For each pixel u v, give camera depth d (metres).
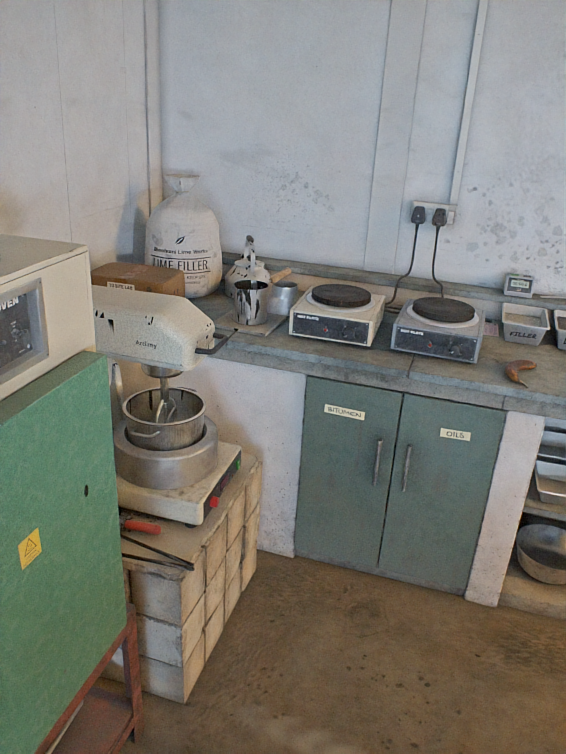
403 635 2.089
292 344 2.064
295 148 2.474
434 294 2.441
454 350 1.955
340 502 2.215
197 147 2.588
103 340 1.681
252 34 2.354
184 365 1.647
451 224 2.372
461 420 1.962
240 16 2.341
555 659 2.025
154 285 2.127
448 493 2.075
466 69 2.192
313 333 2.083
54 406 1.019
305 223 2.580
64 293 1.082
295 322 2.085
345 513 2.227
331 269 2.555
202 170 2.620
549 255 2.351
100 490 1.208
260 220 2.631
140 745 1.690
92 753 1.535
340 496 2.205
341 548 2.293
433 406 1.971
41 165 1.960
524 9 2.071
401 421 2.024
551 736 1.773
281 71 2.376
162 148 2.634
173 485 1.770
